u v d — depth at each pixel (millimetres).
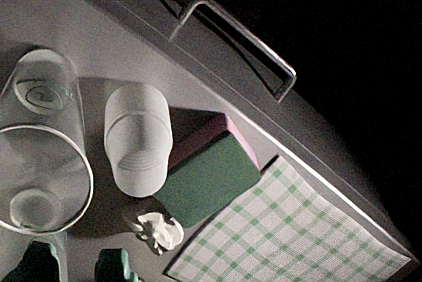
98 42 457
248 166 472
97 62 468
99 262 267
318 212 532
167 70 464
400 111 1394
